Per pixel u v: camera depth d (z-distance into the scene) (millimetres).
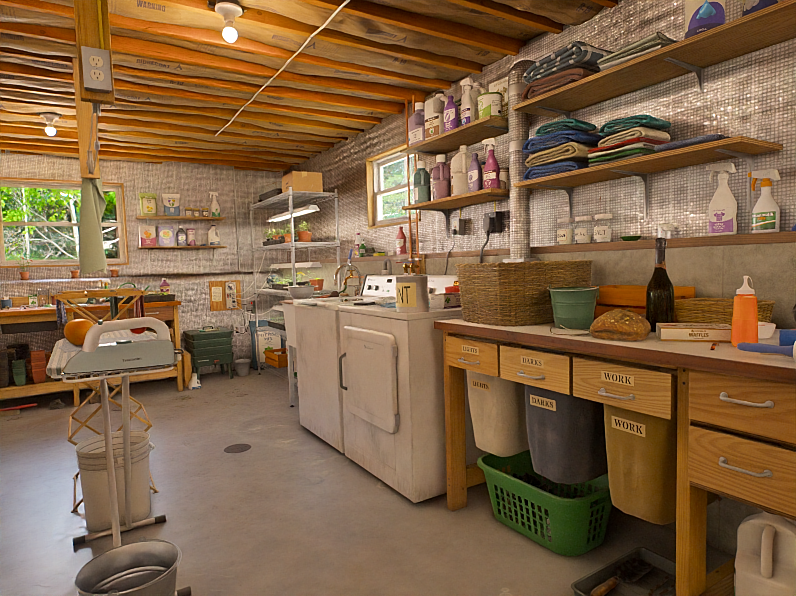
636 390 1490
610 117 2372
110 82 1501
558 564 1910
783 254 1727
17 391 4181
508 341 1955
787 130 1791
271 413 4013
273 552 2050
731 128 1940
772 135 1830
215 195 5595
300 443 3309
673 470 1535
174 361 1481
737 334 1411
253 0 2231
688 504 1399
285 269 5944
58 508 2495
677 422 1411
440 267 3379
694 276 1982
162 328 1497
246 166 5690
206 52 2791
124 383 1765
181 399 4538
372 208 4405
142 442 2324
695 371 1342
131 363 1431
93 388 2464
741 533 1385
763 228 1796
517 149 2588
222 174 5745
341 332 2930
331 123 4217
